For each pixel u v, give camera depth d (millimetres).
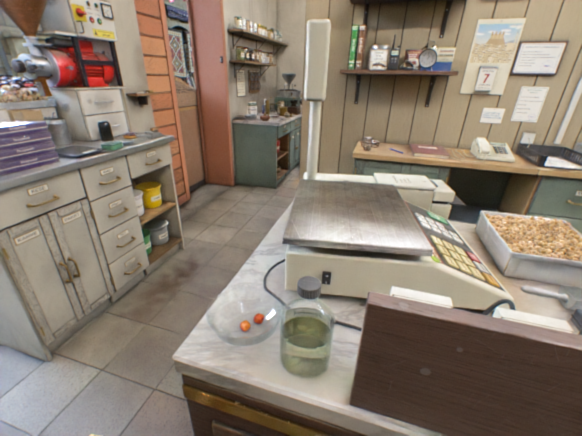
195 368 423
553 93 1744
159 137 1880
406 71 1717
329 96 2123
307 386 393
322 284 529
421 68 1776
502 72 1771
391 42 1880
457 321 277
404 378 325
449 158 1754
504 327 271
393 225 539
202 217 2884
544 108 1785
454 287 496
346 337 468
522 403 292
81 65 1635
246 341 457
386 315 297
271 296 552
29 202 1215
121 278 1747
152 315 1704
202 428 490
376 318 303
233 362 424
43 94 1555
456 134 1982
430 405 329
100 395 1277
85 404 1241
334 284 525
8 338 1443
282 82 4633
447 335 285
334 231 513
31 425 1163
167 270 2097
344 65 2013
